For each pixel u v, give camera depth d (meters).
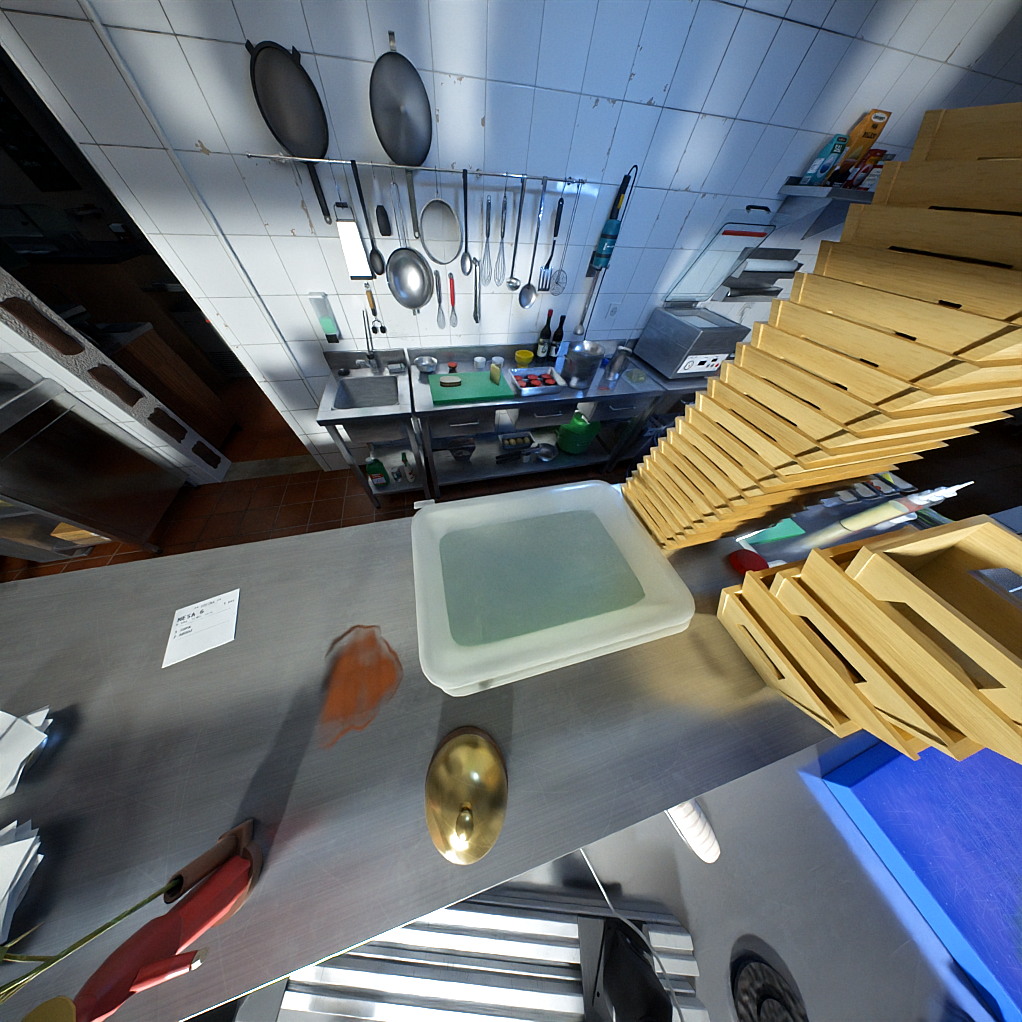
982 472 2.598
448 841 0.187
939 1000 0.402
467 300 1.388
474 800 0.197
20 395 1.147
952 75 1.094
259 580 0.356
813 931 0.436
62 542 1.417
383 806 0.235
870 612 0.209
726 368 0.250
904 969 0.418
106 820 0.221
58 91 0.714
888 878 0.475
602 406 1.568
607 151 1.061
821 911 0.449
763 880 0.467
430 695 0.287
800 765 0.566
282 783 0.240
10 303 1.089
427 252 1.138
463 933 0.398
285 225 1.030
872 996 0.402
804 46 0.952
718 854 0.473
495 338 1.588
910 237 0.151
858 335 0.173
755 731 0.282
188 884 0.173
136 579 0.348
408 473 1.765
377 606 0.342
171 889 0.172
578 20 0.817
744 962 0.411
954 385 0.157
